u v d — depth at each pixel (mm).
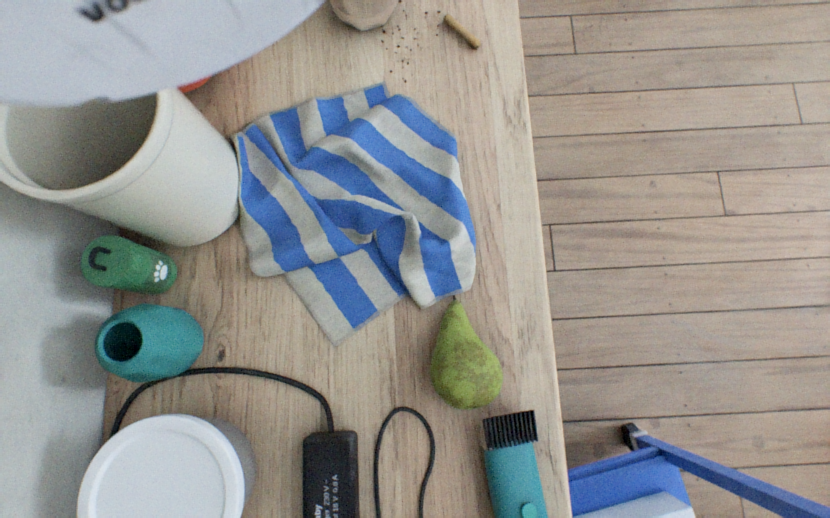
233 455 345
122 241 369
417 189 448
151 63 99
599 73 1412
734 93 1397
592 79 1409
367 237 430
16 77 83
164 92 302
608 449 1207
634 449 1140
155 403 419
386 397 419
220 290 438
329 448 382
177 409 418
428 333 429
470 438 411
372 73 480
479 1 496
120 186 298
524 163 460
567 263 1301
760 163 1354
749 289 1284
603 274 1295
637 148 1365
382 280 437
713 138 1369
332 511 373
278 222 444
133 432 343
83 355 398
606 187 1343
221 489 338
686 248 1307
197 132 350
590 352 1254
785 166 1351
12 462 324
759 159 1356
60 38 79
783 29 1436
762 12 1448
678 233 1315
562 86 1405
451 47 485
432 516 399
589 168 1355
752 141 1367
